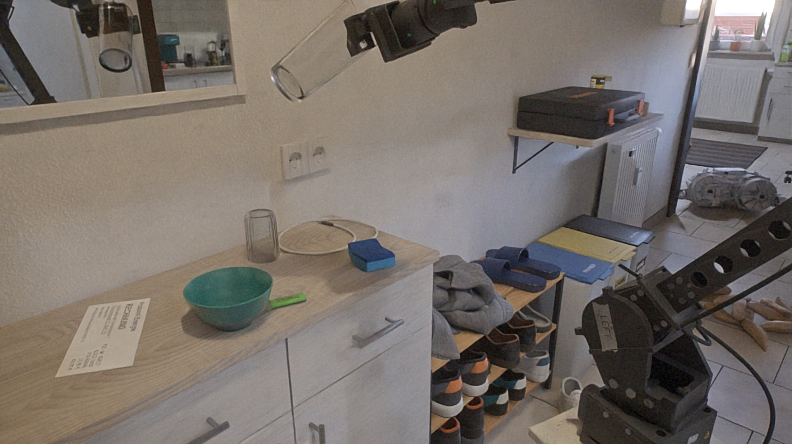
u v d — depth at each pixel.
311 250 1.189
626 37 2.556
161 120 1.029
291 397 0.975
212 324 0.856
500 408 1.780
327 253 1.165
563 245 2.233
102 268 1.016
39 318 0.929
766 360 2.257
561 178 2.410
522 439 1.844
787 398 2.037
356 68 1.359
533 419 1.934
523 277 1.813
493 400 1.781
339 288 1.026
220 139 1.130
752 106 6.141
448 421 1.608
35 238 0.921
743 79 6.129
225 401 0.861
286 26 1.180
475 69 1.732
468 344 1.517
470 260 2.002
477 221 1.970
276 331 0.890
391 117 1.498
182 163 1.081
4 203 0.876
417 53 1.512
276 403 0.946
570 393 2.002
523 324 1.855
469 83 1.727
